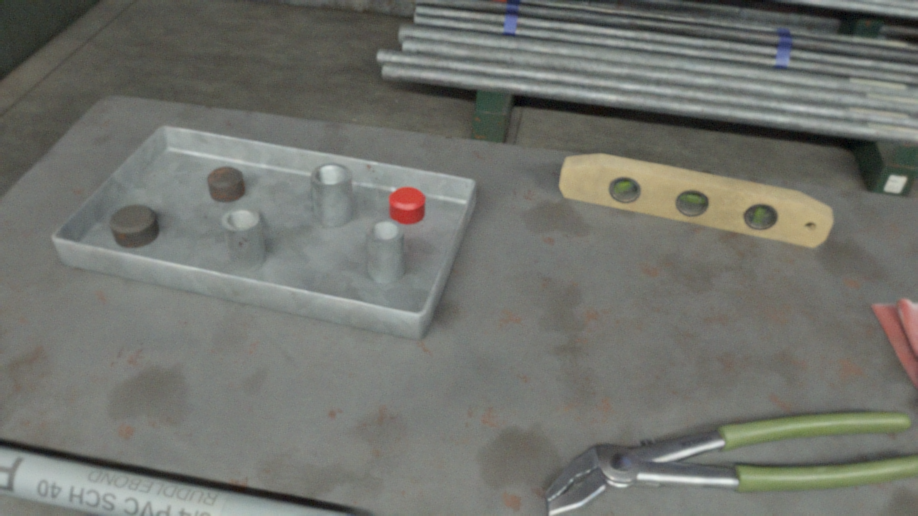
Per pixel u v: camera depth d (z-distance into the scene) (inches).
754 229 26.26
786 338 22.91
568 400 20.90
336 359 21.66
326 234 25.45
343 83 102.24
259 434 19.70
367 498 18.47
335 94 100.05
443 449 19.59
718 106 88.72
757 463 19.61
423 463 19.26
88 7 115.95
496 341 22.40
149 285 23.53
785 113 88.10
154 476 18.66
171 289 23.44
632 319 23.26
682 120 98.67
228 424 19.88
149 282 23.49
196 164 28.09
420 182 26.91
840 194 28.49
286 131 30.13
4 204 26.17
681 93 91.41
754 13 108.33
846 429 19.90
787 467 18.83
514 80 91.17
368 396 20.74
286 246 24.93
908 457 19.01
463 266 24.73
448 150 29.57
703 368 21.92
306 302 22.31
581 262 25.09
